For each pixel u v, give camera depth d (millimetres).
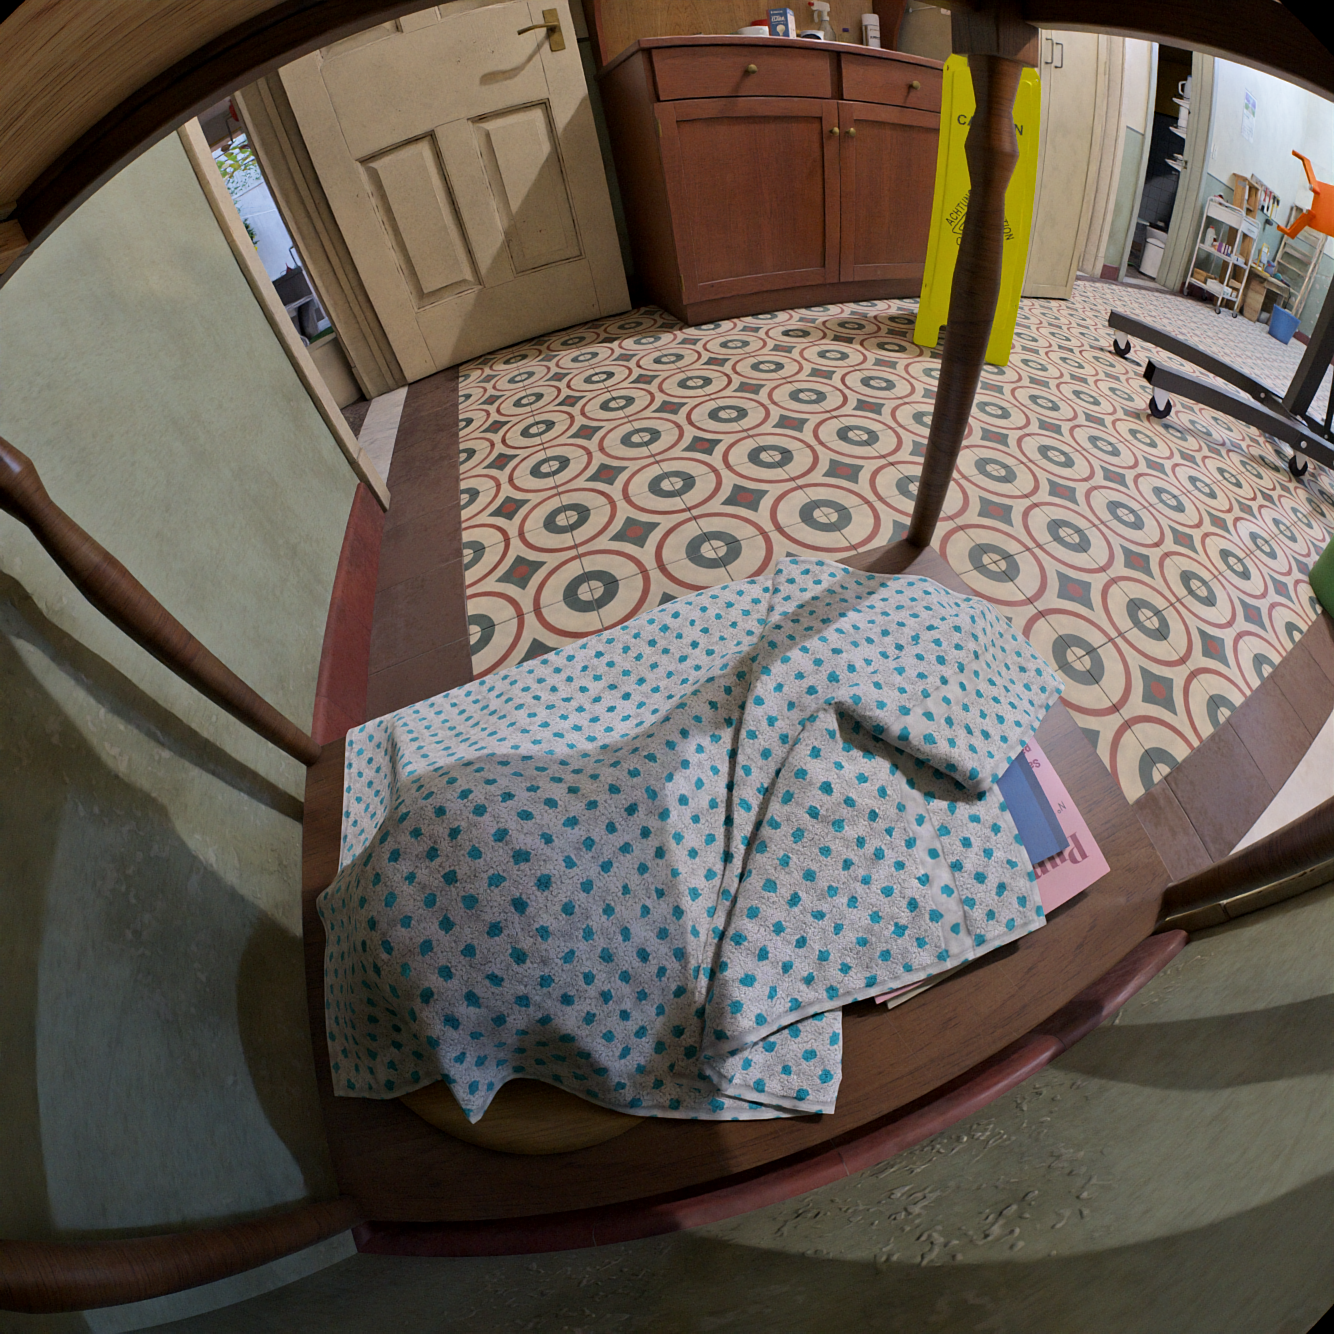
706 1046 247
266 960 346
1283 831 151
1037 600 617
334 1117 257
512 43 711
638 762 332
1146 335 970
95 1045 151
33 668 197
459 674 701
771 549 743
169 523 372
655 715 399
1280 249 1294
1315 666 437
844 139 913
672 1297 158
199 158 339
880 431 895
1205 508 671
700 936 295
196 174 356
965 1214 145
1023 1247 98
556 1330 135
